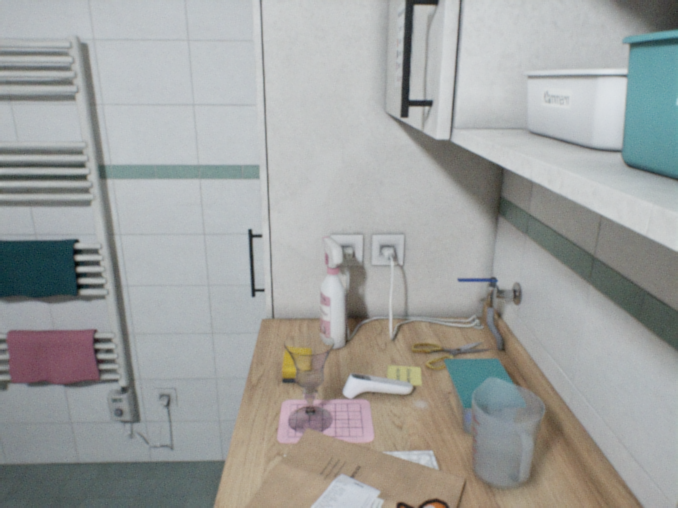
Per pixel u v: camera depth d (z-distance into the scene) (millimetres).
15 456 2170
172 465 2183
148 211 1853
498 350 1287
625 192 300
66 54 1679
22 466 2173
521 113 678
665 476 708
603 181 332
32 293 1812
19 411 2101
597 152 464
